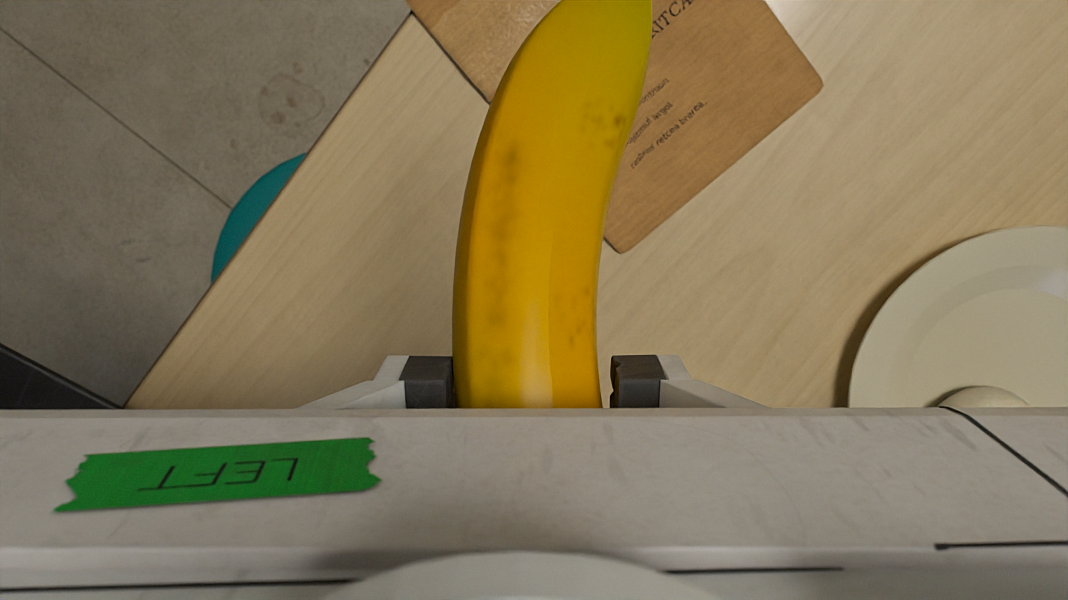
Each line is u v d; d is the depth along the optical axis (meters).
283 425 0.108
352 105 0.432
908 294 0.434
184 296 1.234
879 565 0.080
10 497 0.090
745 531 0.083
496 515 0.086
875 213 0.438
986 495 0.090
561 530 0.083
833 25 0.414
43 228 1.214
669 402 0.146
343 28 1.126
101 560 0.081
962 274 0.432
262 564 0.081
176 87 1.154
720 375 0.465
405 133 0.435
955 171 0.431
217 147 1.174
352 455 0.099
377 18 1.121
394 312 0.461
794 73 0.417
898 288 0.431
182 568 0.081
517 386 0.143
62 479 0.094
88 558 0.081
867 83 0.421
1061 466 0.096
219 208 1.197
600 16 0.162
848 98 0.423
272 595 0.077
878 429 0.106
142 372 1.269
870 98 0.423
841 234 0.442
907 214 0.438
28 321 1.253
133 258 1.221
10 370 0.439
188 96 1.157
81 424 0.109
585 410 0.114
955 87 0.420
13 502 0.089
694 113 0.423
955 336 0.450
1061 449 0.100
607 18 0.162
